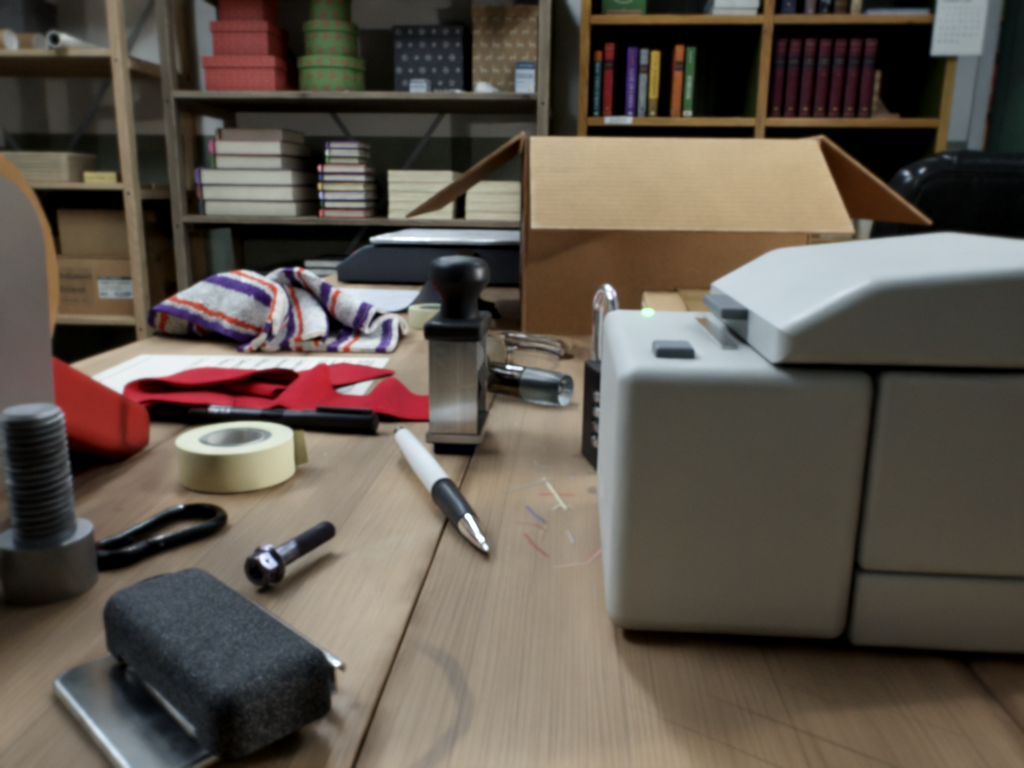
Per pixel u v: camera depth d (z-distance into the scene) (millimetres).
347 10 2674
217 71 2686
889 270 243
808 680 246
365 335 774
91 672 238
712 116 2942
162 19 2537
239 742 196
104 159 3150
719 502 250
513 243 1218
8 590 284
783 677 247
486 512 371
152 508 371
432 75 2790
